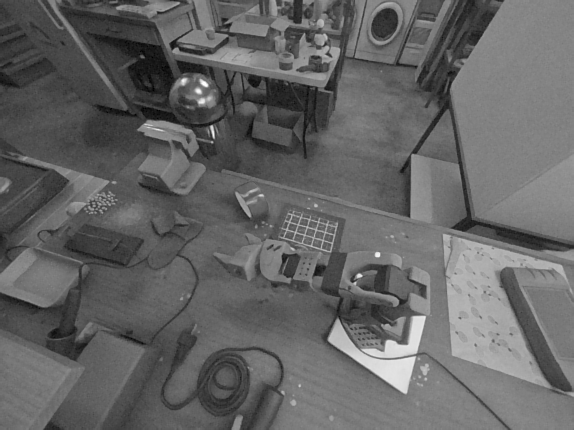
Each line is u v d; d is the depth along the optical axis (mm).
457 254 528
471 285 492
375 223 577
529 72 729
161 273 488
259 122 1864
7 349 199
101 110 2332
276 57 1509
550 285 460
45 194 782
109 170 1864
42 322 428
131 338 377
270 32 1469
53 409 188
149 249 518
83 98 2195
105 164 1901
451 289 486
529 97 699
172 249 510
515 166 678
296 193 625
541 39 717
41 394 183
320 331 434
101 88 1998
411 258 526
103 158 1941
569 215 668
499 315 459
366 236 555
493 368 407
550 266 523
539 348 410
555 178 587
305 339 426
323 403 374
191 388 380
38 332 419
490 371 406
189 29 1690
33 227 743
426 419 366
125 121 2240
